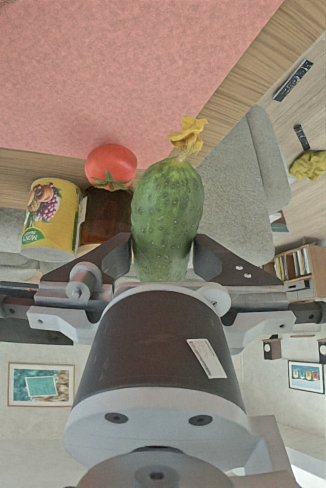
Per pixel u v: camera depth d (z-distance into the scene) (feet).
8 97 0.631
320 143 4.239
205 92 0.654
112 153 0.795
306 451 7.165
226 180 2.196
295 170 4.837
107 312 0.324
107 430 0.181
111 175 0.818
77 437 0.190
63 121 0.750
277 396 10.714
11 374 9.332
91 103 0.687
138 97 0.674
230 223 2.050
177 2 0.416
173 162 0.470
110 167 0.799
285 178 2.570
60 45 0.501
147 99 0.682
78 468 6.960
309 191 6.035
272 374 11.344
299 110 3.530
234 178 2.245
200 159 0.982
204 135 0.846
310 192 6.083
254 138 2.657
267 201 2.495
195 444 0.187
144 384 0.186
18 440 8.424
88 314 0.398
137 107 0.711
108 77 0.603
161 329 0.249
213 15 0.440
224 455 0.196
